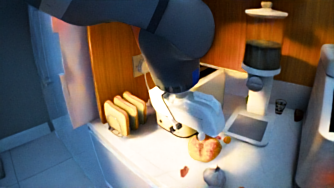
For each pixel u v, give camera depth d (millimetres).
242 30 794
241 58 823
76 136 870
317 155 280
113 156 561
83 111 596
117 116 549
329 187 258
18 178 982
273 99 743
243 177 399
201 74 664
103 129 593
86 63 588
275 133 560
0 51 1208
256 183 374
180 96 391
